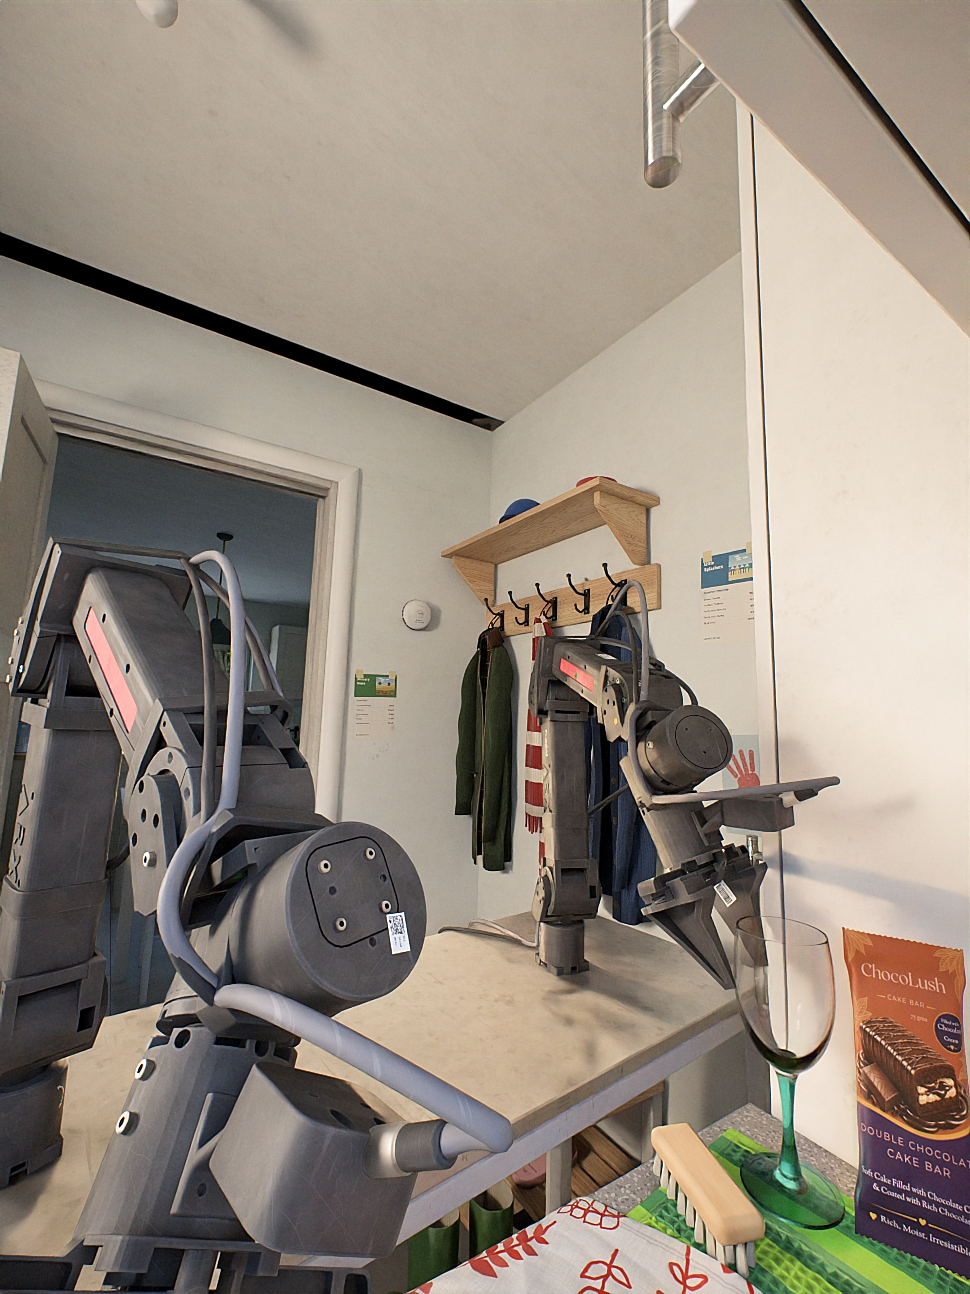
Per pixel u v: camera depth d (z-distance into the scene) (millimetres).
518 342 1724
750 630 1248
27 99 1076
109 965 2840
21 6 933
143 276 1506
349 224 1328
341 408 1920
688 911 485
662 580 1468
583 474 1772
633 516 1479
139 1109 196
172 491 2978
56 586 386
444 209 1282
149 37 971
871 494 512
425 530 2052
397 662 1940
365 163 1181
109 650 346
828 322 561
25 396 1220
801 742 542
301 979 186
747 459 1298
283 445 1799
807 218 590
